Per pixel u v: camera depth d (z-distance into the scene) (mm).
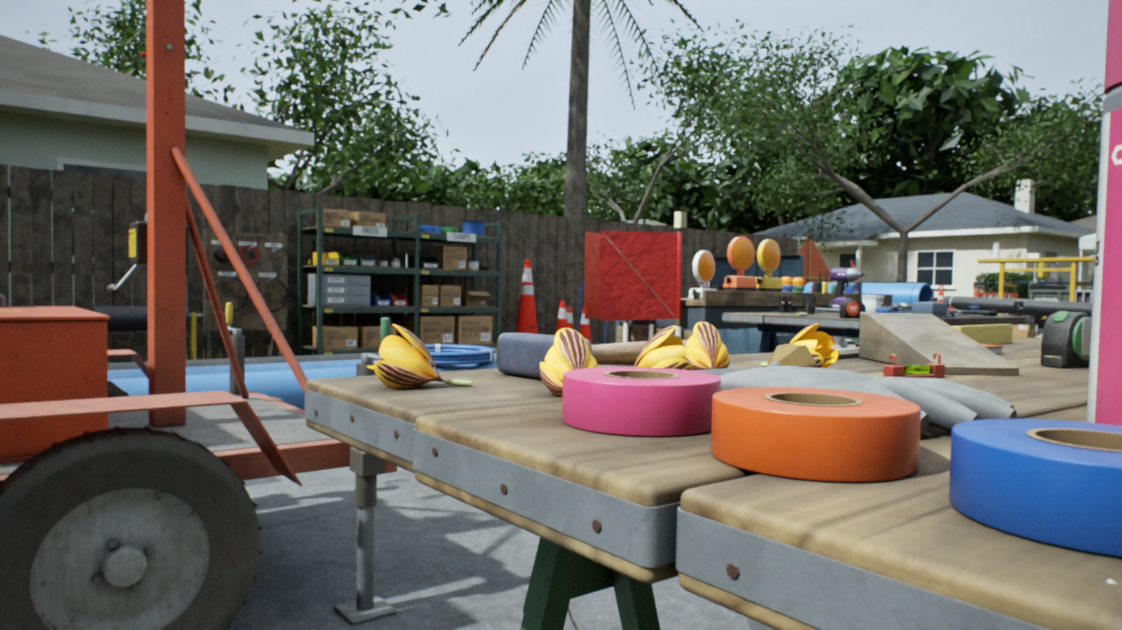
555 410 534
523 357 715
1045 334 946
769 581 291
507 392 622
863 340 1010
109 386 2827
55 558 1612
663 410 441
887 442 346
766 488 332
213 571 1767
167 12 2286
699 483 349
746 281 4239
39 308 2335
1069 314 938
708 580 315
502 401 573
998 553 254
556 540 383
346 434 610
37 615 1564
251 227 7288
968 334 1298
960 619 235
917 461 366
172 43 2298
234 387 3077
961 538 269
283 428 2351
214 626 1763
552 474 384
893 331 934
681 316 4052
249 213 7271
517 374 726
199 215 7004
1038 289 13235
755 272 8404
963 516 296
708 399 456
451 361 5292
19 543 1535
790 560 284
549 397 598
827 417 342
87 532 1640
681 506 328
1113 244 400
